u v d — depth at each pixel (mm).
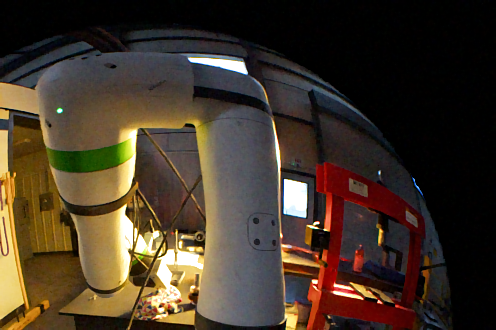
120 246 466
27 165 5364
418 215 566
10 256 2752
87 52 3140
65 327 2701
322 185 907
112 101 178
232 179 226
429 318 830
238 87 167
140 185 4961
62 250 6258
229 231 252
